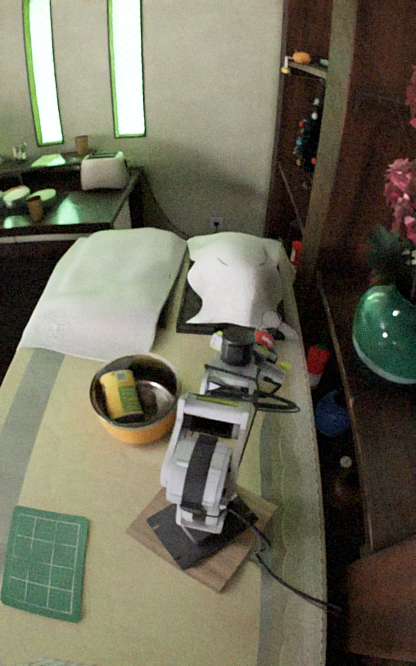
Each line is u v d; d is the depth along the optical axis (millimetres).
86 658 408
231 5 1299
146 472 711
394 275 596
